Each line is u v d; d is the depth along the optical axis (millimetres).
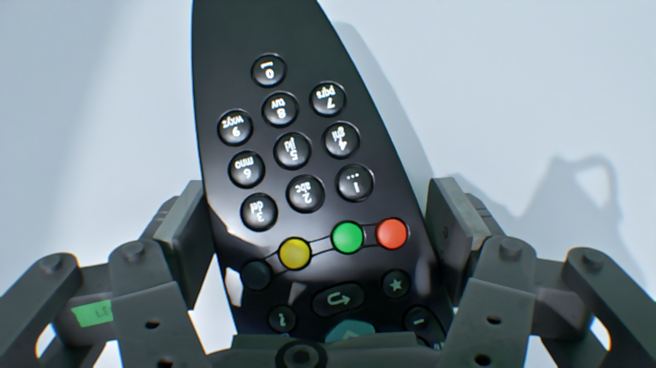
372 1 184
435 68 181
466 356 54
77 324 80
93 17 181
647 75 185
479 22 185
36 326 65
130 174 172
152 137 174
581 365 78
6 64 177
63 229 168
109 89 176
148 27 180
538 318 85
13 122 173
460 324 60
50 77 176
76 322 80
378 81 180
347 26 183
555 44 185
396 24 183
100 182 171
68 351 81
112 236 169
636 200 177
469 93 180
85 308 79
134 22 181
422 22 184
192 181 121
